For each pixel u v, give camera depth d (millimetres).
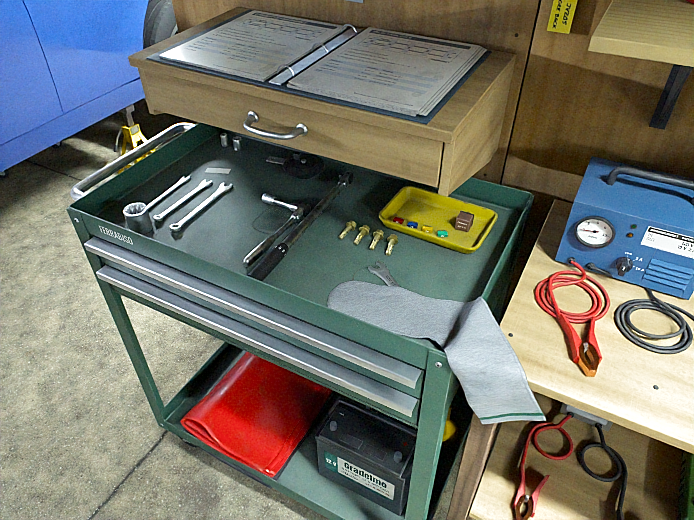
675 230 783
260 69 889
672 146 916
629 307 828
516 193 1082
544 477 1131
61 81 2193
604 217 823
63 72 2186
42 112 2167
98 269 1137
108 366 1880
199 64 906
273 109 881
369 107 790
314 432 1526
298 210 1070
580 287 867
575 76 924
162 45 992
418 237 1037
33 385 1824
